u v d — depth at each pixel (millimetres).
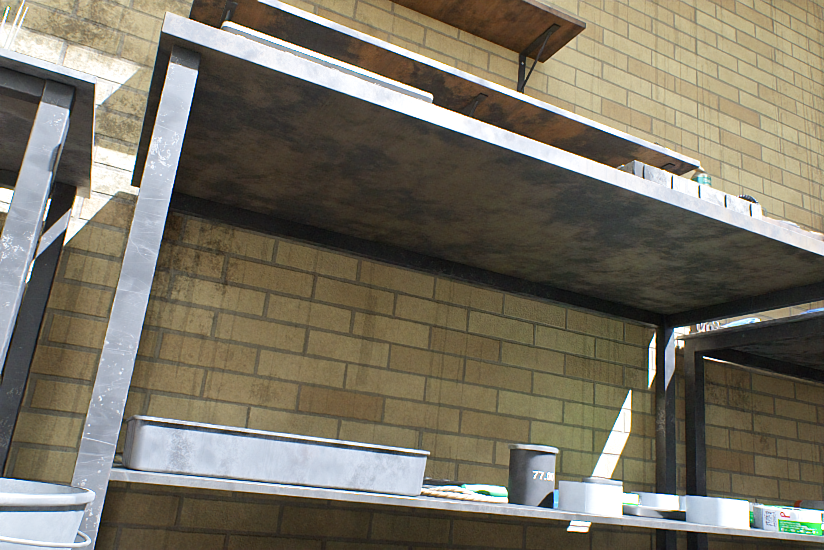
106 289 1459
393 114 1088
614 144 1973
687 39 2511
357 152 1230
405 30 1956
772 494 2195
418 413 1714
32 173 940
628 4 2409
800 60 2806
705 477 1986
